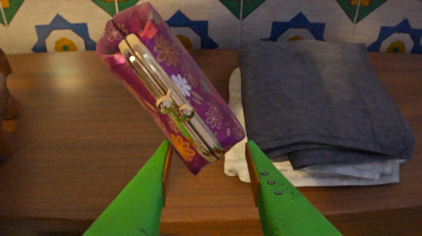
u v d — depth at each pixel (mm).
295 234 122
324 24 569
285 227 126
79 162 373
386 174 358
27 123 420
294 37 583
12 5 512
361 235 391
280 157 338
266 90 380
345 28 576
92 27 550
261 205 152
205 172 370
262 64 407
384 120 348
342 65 428
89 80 497
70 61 537
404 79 528
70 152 384
